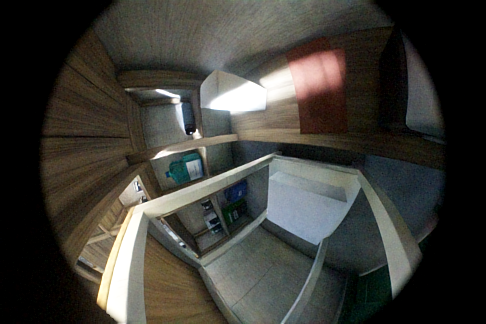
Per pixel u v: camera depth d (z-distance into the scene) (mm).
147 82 187
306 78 124
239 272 487
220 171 949
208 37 140
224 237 836
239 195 956
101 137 80
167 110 517
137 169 170
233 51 223
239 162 984
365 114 105
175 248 174
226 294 290
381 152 89
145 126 430
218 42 169
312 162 328
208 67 300
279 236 782
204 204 747
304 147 450
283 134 325
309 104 140
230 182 299
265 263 553
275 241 772
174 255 168
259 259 601
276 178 394
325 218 222
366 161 207
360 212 226
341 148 182
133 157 206
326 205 219
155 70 176
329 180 272
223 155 975
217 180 265
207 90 227
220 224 874
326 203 219
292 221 344
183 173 533
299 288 262
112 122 114
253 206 1010
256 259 605
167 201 167
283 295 244
